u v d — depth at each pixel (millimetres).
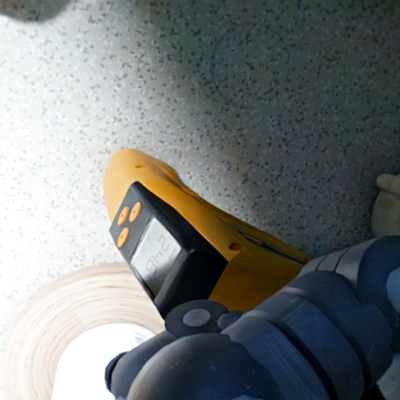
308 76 304
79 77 274
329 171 329
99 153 291
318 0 290
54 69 270
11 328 314
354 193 339
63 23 264
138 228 189
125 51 275
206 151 305
